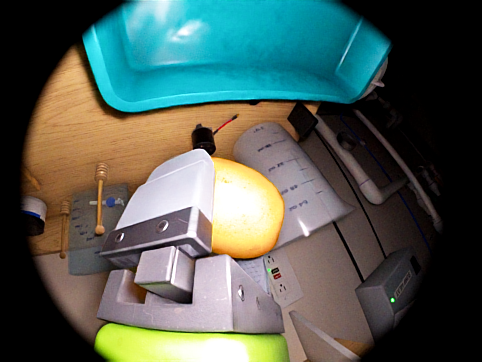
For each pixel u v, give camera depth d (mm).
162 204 56
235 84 145
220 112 226
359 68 171
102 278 250
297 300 307
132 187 292
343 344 226
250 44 150
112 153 211
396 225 496
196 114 215
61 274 224
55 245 231
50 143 148
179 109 199
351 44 163
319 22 137
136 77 129
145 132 207
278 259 347
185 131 233
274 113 260
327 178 531
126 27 96
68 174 200
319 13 127
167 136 228
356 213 477
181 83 134
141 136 210
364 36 142
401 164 472
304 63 186
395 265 306
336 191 508
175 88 129
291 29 142
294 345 252
